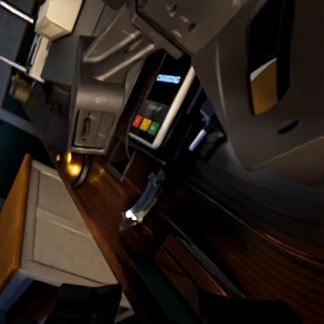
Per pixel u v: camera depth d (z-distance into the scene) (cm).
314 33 8.3
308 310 17.2
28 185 131.3
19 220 117.4
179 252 25.8
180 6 9.9
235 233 22.6
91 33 39.7
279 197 20.0
